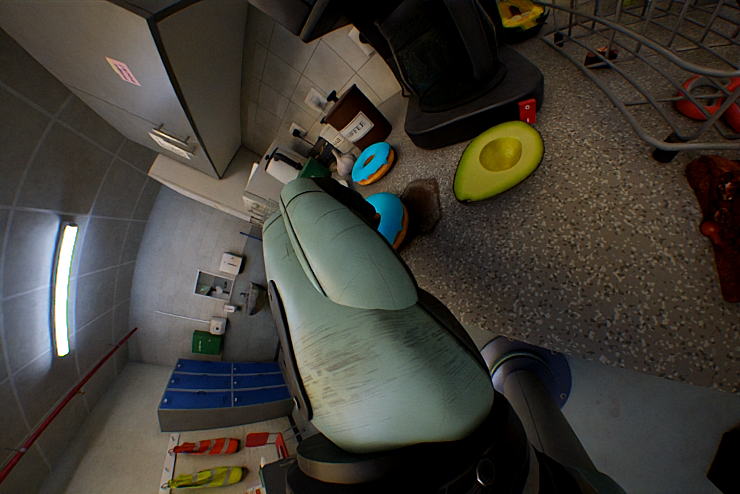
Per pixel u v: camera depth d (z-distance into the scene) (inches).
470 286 4.12
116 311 24.46
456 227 5.11
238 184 33.94
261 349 87.09
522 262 3.08
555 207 2.52
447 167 6.09
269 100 17.72
